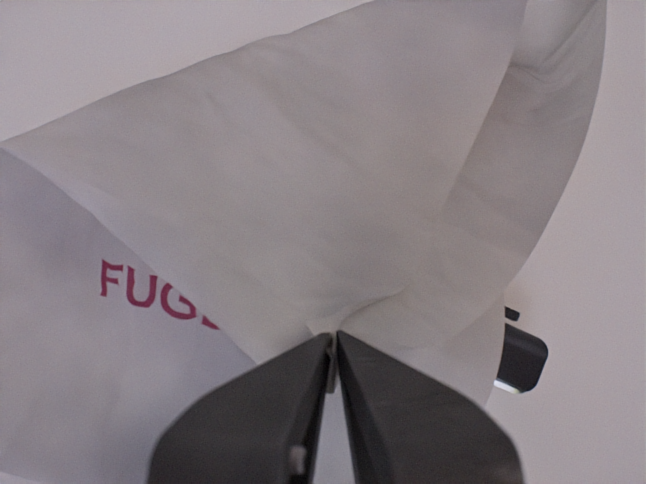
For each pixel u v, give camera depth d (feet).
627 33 0.732
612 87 0.719
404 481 0.214
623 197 0.703
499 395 0.654
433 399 0.281
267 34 0.668
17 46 0.630
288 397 0.290
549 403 0.661
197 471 0.217
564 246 0.685
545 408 0.659
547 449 0.654
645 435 0.672
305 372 0.338
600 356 0.675
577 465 0.657
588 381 0.670
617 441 0.666
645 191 0.708
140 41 0.649
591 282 0.684
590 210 0.695
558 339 0.671
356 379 0.328
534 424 0.656
